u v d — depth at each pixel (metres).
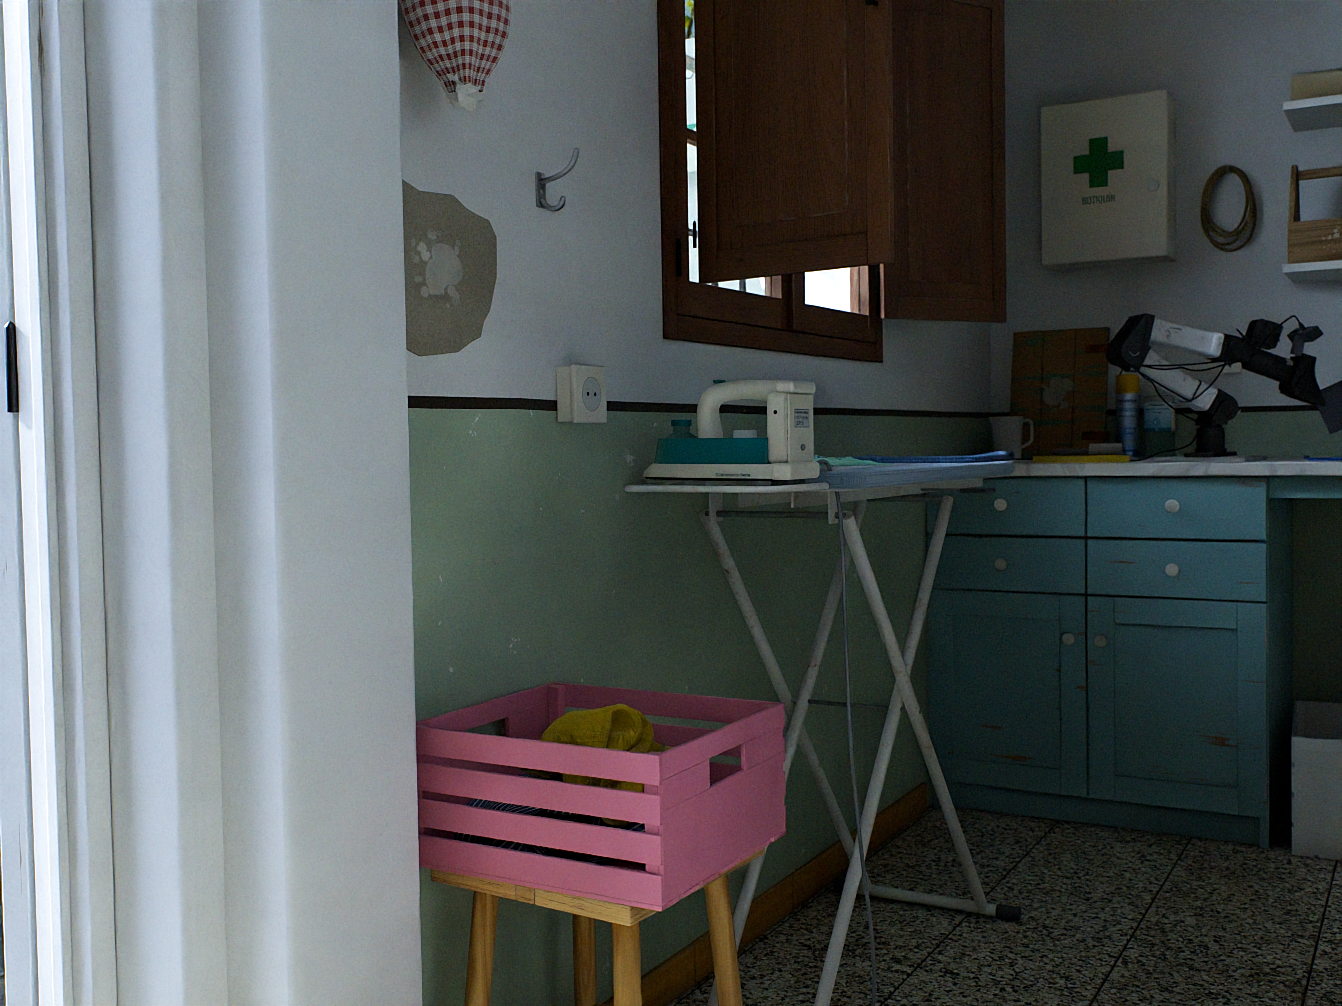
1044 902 2.731
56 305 1.417
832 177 2.136
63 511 1.426
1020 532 3.284
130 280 1.406
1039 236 3.818
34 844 1.474
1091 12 3.721
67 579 1.428
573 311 2.024
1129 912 2.667
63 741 1.438
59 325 1.416
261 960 1.422
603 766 1.515
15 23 1.431
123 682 1.438
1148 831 3.204
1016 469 3.262
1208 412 3.143
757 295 2.569
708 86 2.285
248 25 1.374
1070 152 3.624
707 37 2.282
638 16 2.182
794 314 2.685
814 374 2.803
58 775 1.433
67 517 1.423
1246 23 3.528
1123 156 3.556
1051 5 3.775
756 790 1.690
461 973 1.796
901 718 3.268
